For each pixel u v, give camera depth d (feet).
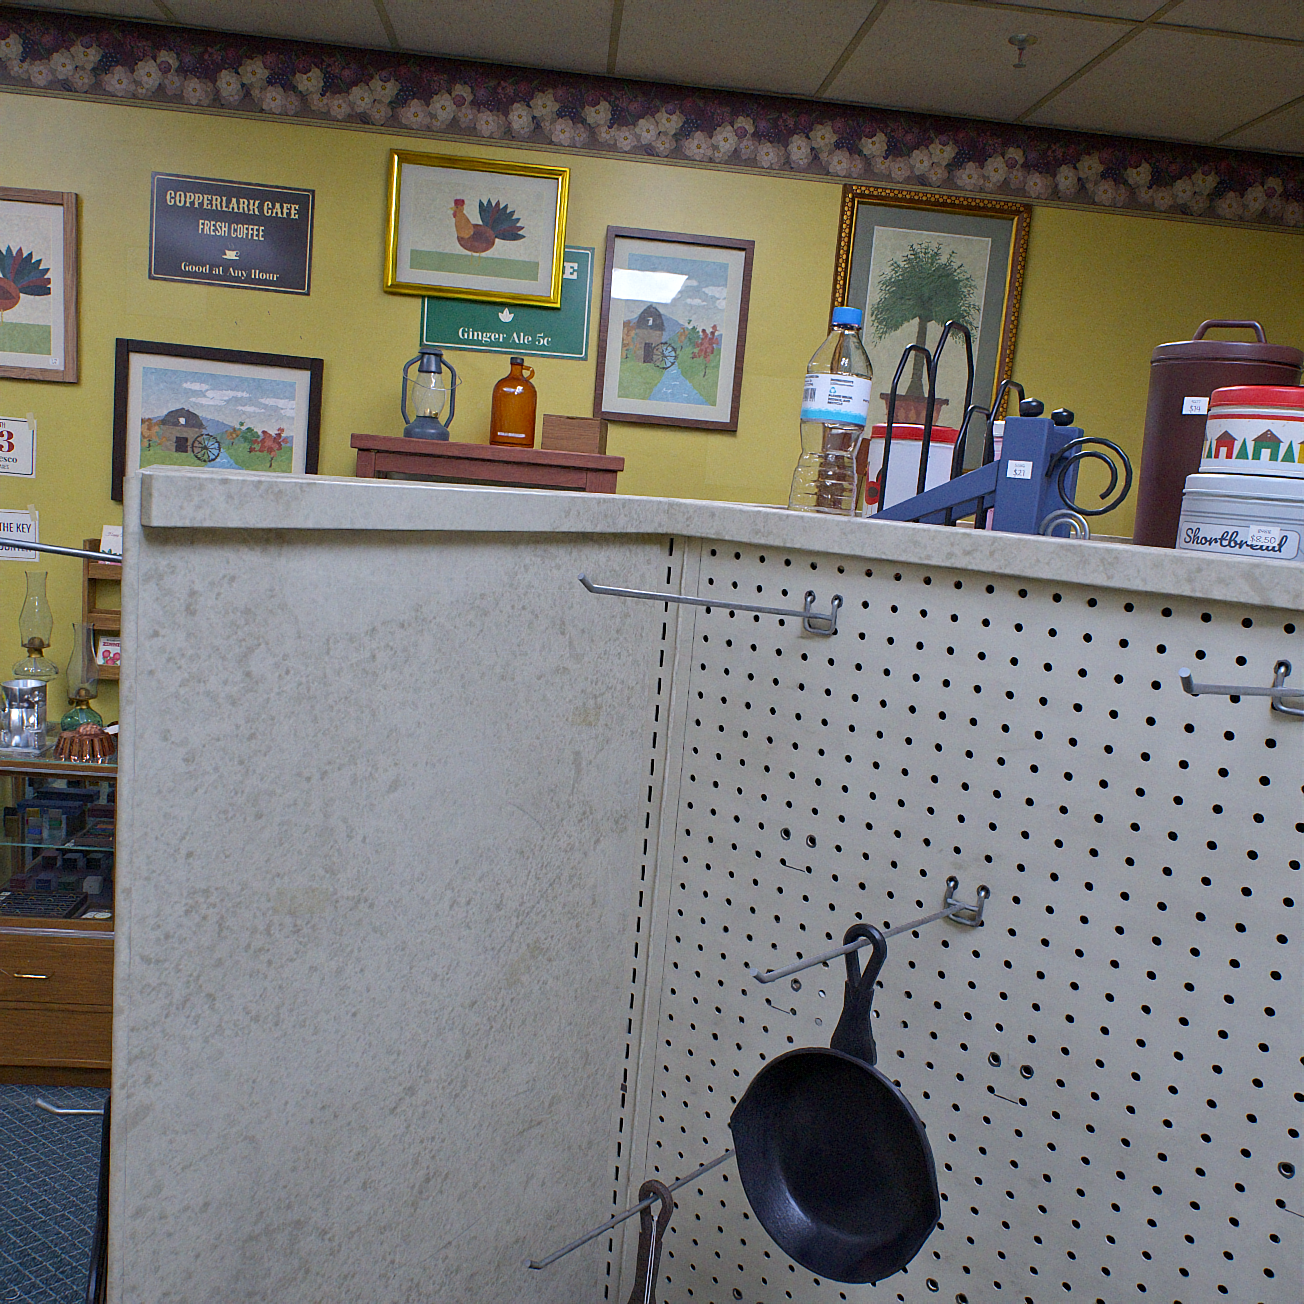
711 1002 3.543
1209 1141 2.861
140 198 11.269
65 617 11.800
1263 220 12.135
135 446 11.580
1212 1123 2.698
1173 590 2.639
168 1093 2.370
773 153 11.657
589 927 3.542
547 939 3.372
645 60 10.960
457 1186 3.199
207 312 11.471
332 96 11.262
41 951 10.728
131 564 2.124
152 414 11.547
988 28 9.535
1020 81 10.667
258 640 2.386
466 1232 3.263
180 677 2.249
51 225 11.218
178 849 2.303
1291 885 2.568
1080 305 12.123
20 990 10.767
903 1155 2.618
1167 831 2.717
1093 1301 2.892
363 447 10.426
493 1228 3.366
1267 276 12.229
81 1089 11.040
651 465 12.027
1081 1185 2.892
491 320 11.682
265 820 2.469
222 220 11.348
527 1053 3.375
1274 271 12.227
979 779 2.985
